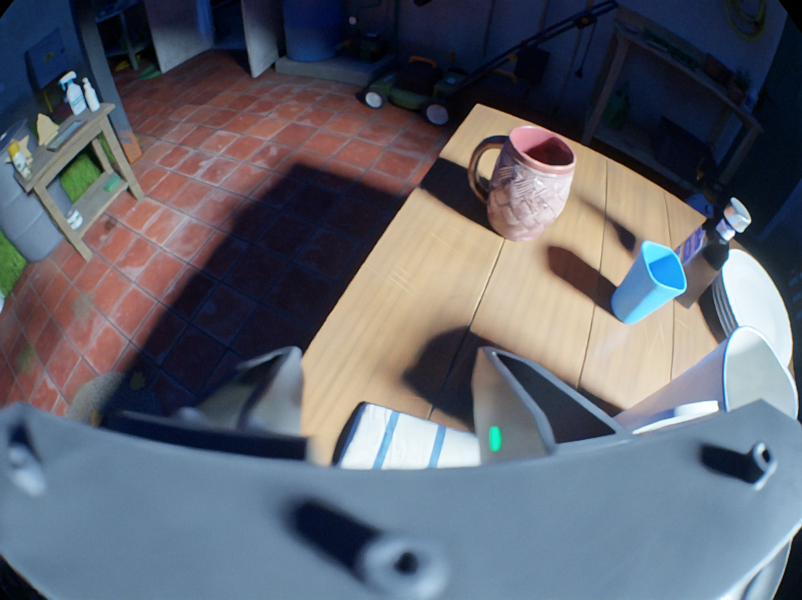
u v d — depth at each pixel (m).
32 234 1.141
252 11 1.749
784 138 1.064
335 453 0.326
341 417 0.344
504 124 0.620
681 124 1.576
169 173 1.617
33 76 1.796
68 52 2.149
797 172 1.123
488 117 0.628
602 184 0.554
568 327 0.407
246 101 1.986
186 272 1.305
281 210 1.484
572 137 1.946
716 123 1.380
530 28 1.645
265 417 0.065
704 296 0.447
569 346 0.394
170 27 2.107
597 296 0.432
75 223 1.209
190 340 1.163
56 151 0.884
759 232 1.694
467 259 0.448
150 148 1.752
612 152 1.923
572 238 0.480
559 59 1.727
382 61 2.113
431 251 0.451
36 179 0.829
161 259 1.333
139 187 1.469
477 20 1.752
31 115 2.140
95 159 1.721
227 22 3.205
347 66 2.053
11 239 1.056
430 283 0.427
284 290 1.285
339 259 1.364
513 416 0.068
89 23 0.843
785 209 1.367
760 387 0.194
